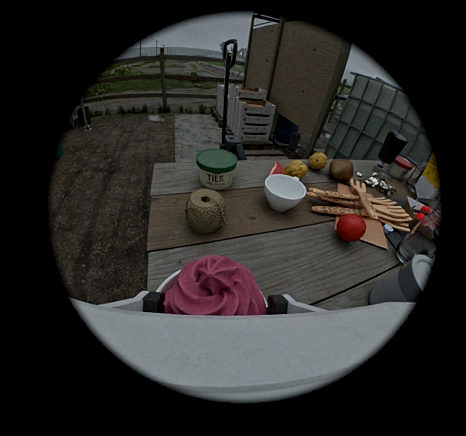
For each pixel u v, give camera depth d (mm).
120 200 1448
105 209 1347
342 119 1452
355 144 1366
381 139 1164
